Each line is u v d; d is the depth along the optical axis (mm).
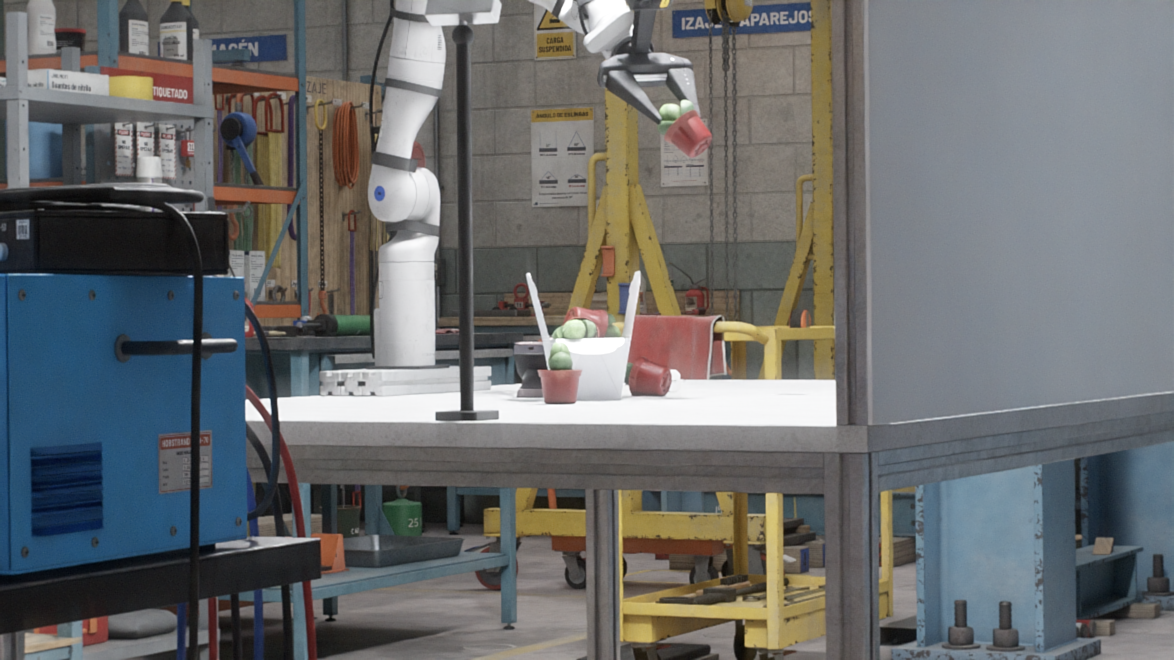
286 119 10615
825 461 3271
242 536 2307
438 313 12418
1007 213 3671
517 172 12267
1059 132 3873
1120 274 4133
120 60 7729
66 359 2075
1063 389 3882
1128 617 8377
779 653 6729
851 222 3253
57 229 2095
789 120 11707
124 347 2135
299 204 8555
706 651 7449
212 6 12949
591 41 4381
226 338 2285
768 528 6608
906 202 3337
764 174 11759
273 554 2329
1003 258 3656
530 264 12244
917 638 7373
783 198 11723
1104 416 4077
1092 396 4004
